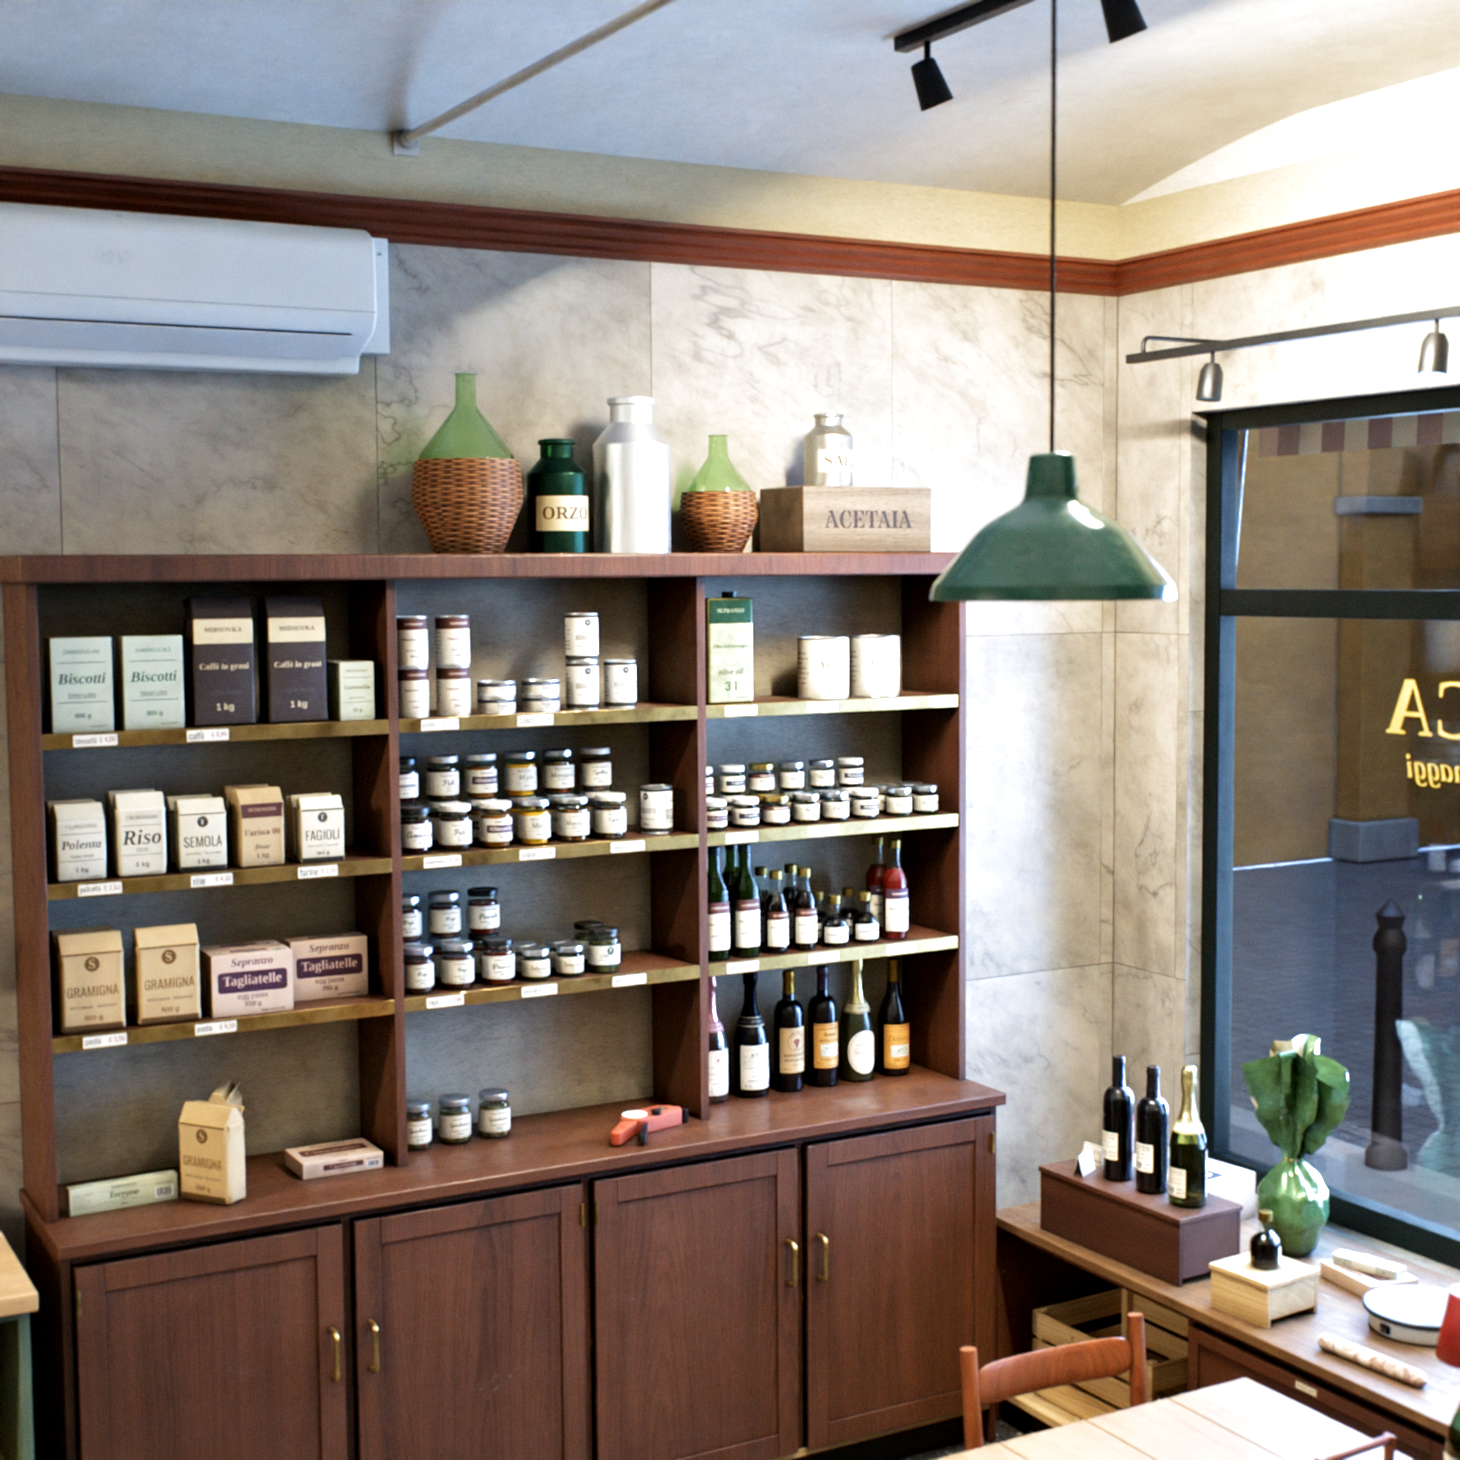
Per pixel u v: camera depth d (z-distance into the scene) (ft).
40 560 12.883
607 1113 15.838
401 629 14.313
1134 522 18.111
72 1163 14.151
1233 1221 15.379
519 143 15.290
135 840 13.466
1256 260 16.564
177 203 14.039
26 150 13.619
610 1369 14.803
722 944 15.690
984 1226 16.380
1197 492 17.491
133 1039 13.473
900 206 17.000
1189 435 17.432
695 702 15.398
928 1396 16.238
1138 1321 11.707
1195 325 17.307
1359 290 15.676
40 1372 13.753
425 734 15.211
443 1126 14.996
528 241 15.350
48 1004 13.179
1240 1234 16.326
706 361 16.211
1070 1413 16.505
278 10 12.747
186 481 14.278
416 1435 14.112
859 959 16.750
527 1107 15.816
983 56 14.306
